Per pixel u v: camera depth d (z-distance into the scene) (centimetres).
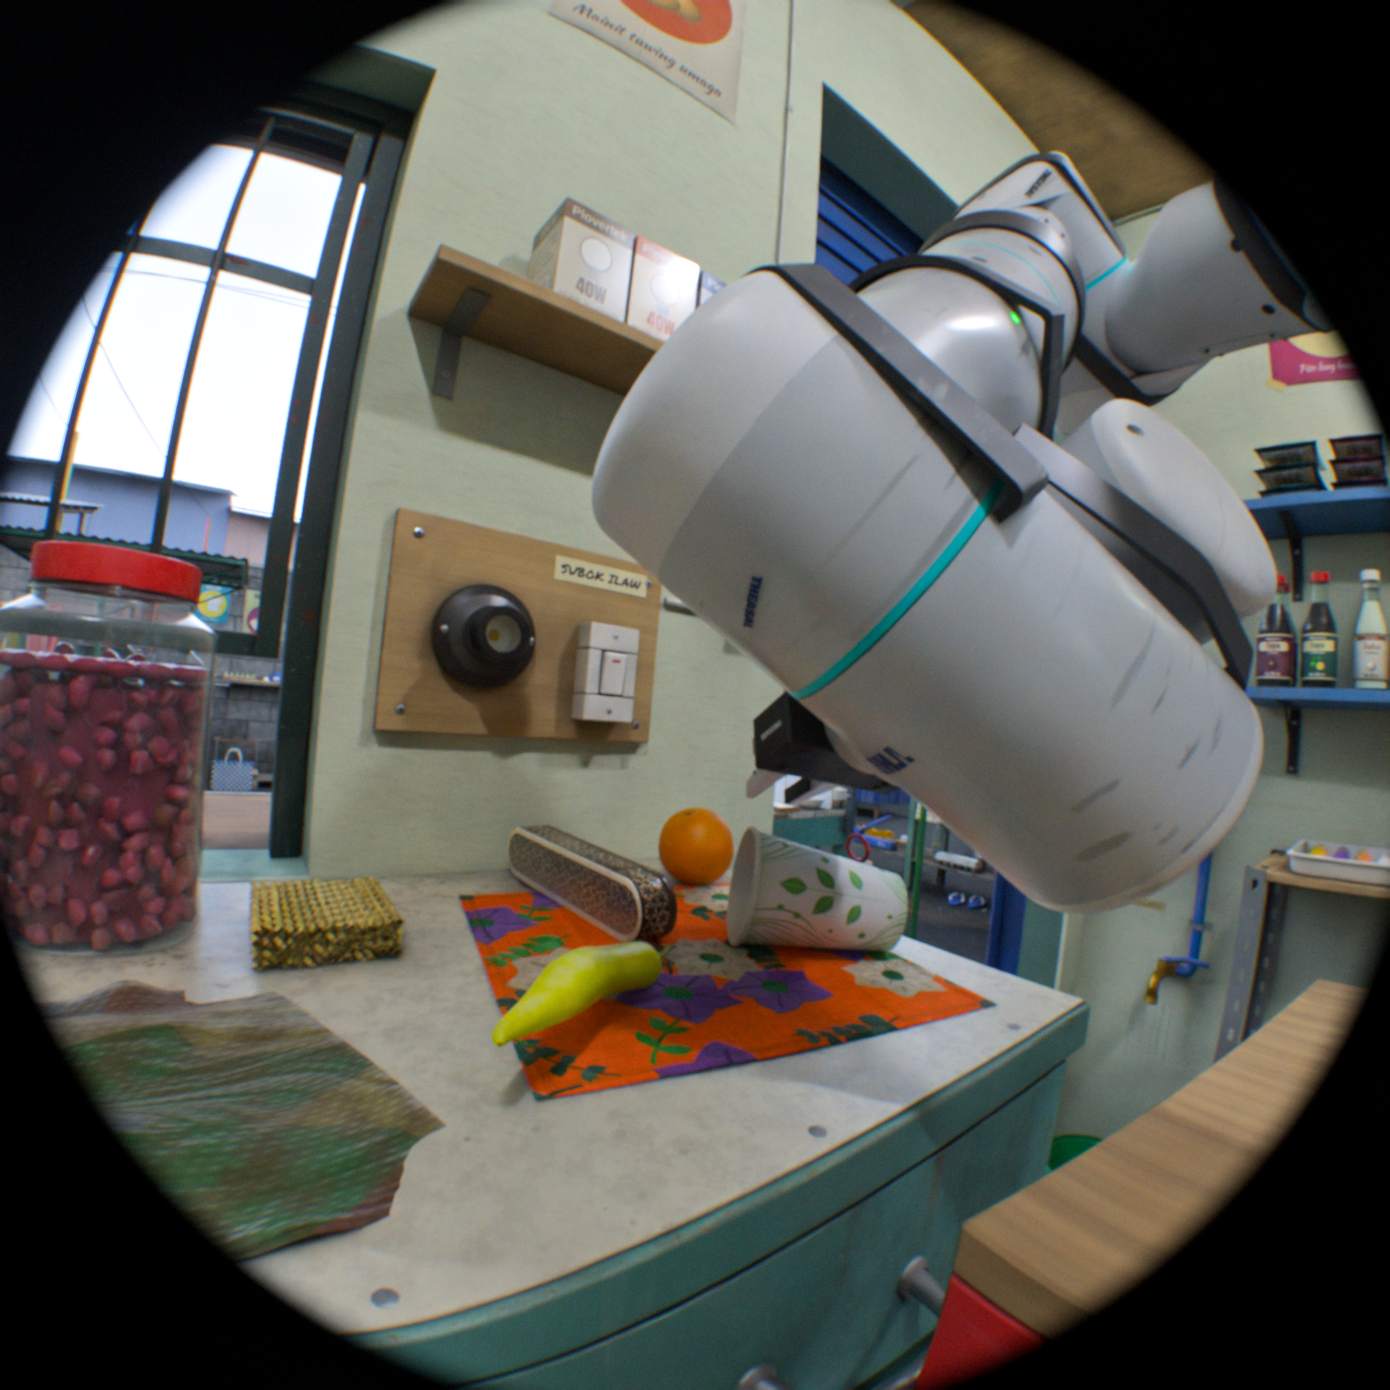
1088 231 36.4
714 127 69.2
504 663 53.3
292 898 36.3
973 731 16.8
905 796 762.4
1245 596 19.6
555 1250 16.3
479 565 53.9
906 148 92.8
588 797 62.4
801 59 78.1
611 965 29.6
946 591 15.8
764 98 73.9
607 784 63.6
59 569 28.2
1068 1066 138.4
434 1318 13.3
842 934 40.9
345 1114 20.6
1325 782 105.2
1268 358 114.9
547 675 58.0
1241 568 19.3
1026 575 15.8
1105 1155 15.8
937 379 16.5
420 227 50.3
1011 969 148.4
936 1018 33.4
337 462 53.6
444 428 52.8
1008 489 15.3
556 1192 18.8
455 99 50.9
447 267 43.7
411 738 52.2
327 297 52.5
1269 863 97.2
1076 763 16.2
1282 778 111.6
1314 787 106.8
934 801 19.4
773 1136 22.7
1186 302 32.1
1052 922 137.1
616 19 60.1
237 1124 18.0
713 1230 18.3
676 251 66.6
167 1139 15.7
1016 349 22.0
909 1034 31.7
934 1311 23.9
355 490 48.8
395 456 50.5
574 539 60.6
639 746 65.8
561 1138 21.5
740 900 46.3
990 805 17.8
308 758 53.4
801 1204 20.8
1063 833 17.2
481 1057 26.3
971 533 15.7
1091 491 18.9
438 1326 13.2
